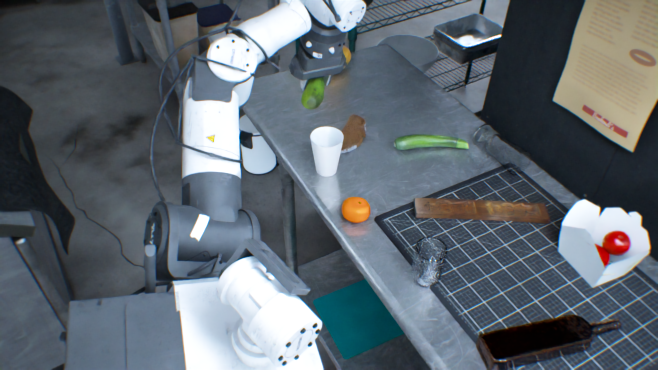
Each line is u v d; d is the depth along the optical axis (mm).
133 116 3115
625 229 1181
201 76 832
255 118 1619
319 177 1425
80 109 3157
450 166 1465
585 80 1339
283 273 581
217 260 755
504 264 1217
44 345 1661
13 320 1537
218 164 805
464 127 1594
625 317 1120
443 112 1648
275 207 2596
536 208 1331
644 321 1113
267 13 928
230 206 798
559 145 1495
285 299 567
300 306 567
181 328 642
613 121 1290
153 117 3111
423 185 1408
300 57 1129
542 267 1212
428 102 1686
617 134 1290
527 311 1127
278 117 1617
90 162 2816
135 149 2898
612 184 1378
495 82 1644
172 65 2820
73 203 2596
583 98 1356
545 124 1516
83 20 3969
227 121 835
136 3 4188
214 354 626
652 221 1307
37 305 1552
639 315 1124
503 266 1213
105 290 2232
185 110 844
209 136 816
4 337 1556
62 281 1903
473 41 2824
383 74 1802
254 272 595
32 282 1494
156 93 3290
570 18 1331
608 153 1358
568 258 1218
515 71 1554
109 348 606
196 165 803
